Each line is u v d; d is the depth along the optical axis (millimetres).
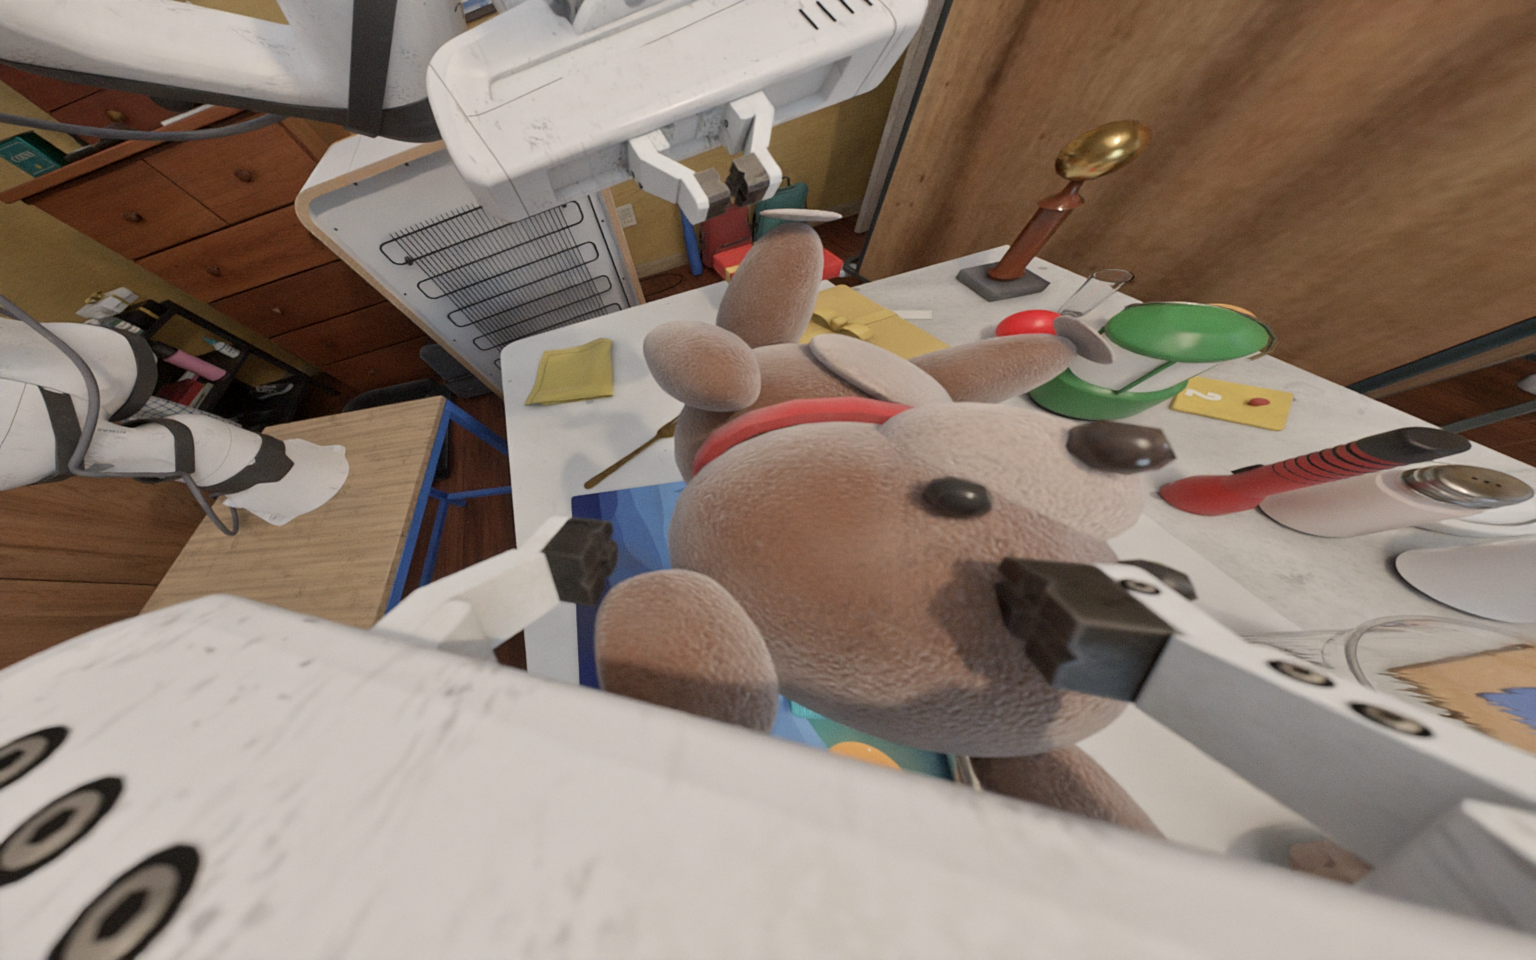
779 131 1570
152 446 454
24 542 796
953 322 591
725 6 158
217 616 61
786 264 179
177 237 1168
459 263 865
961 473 85
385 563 533
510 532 1294
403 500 598
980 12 763
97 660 54
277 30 233
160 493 1030
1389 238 518
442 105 159
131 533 945
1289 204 571
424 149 643
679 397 153
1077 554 75
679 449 187
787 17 153
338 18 194
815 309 525
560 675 391
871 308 522
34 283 1416
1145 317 363
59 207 1053
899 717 74
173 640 57
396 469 646
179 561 638
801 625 79
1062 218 497
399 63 218
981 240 984
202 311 1853
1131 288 775
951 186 981
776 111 180
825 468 92
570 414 622
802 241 176
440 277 881
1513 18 401
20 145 991
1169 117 626
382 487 627
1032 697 66
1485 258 471
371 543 561
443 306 947
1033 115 772
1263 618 296
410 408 744
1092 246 796
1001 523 76
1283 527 352
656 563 435
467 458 1563
